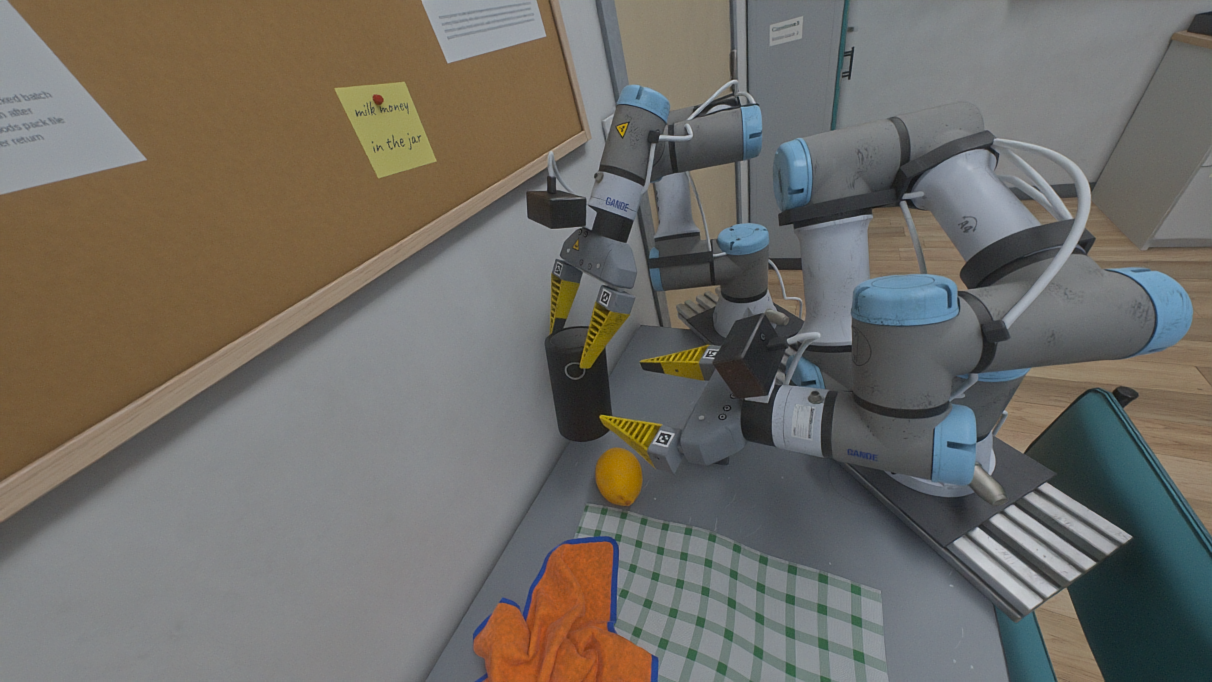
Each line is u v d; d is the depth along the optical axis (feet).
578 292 2.372
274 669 1.144
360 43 1.136
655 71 3.002
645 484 2.057
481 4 1.485
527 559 1.898
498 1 1.554
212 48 0.873
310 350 1.139
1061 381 4.412
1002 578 1.316
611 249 1.482
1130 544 1.356
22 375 0.705
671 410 2.407
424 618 1.606
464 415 1.680
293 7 0.991
